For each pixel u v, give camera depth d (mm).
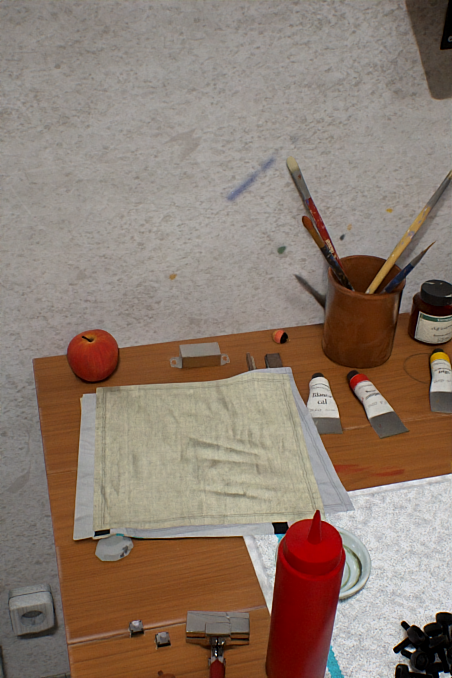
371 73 1071
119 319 1188
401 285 1130
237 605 865
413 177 1172
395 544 929
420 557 915
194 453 1034
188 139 1062
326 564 685
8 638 1511
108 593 873
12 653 1537
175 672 803
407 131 1130
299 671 758
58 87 988
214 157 1084
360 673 803
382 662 813
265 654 821
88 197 1074
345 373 1175
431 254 1255
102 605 861
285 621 728
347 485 1004
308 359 1198
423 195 1193
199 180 1097
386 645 828
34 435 1268
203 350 1173
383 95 1092
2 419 1237
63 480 999
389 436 1074
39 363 1175
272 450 1042
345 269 1193
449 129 1143
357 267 1197
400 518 959
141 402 1107
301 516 952
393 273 1175
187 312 1209
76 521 945
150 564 904
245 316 1237
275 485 991
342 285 1206
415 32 1054
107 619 848
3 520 1349
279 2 994
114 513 953
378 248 1226
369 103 1094
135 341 1216
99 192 1074
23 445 1273
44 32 950
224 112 1054
